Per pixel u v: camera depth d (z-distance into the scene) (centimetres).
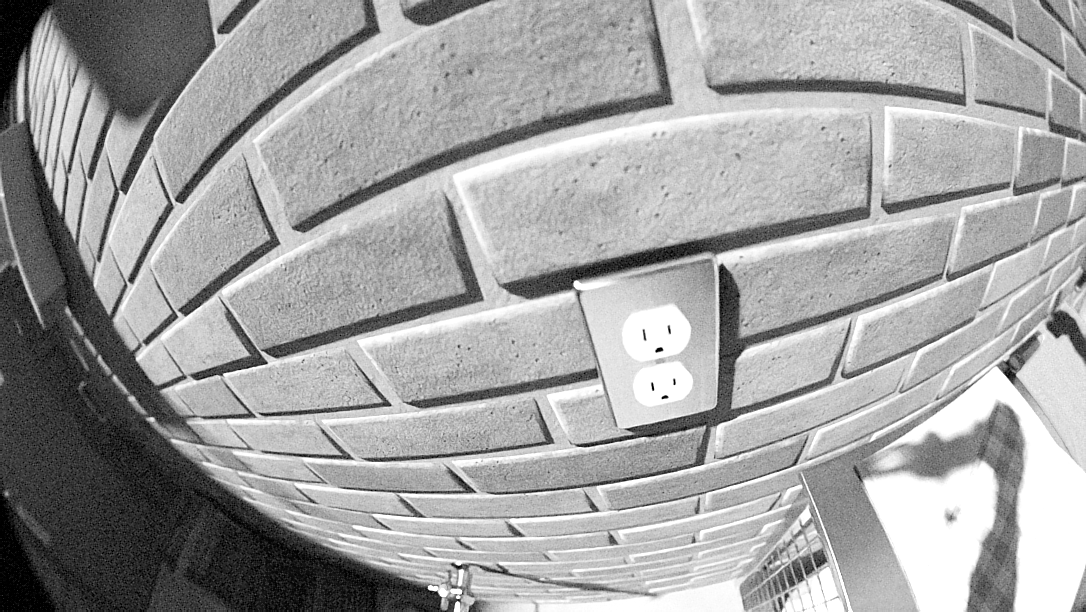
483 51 10.6
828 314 17.5
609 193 13.7
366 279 16.0
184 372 22.5
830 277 15.8
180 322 18.2
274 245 14.9
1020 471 10.9
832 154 12.2
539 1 9.5
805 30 9.2
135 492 71.7
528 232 14.6
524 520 32.5
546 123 12.3
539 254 15.2
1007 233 12.6
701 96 11.6
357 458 27.0
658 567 47.5
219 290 16.5
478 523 33.5
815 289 16.2
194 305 17.3
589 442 23.8
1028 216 11.1
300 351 19.4
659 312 16.2
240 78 9.4
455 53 10.5
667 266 15.0
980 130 9.2
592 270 16.1
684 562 46.8
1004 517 9.5
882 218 13.9
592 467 25.3
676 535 36.5
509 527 34.1
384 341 18.2
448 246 15.2
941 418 22.9
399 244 15.0
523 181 13.4
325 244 14.8
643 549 39.8
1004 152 9.3
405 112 11.7
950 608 7.7
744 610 55.5
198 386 23.3
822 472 26.5
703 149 12.6
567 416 21.5
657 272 15.1
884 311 17.2
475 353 18.6
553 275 16.2
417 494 30.4
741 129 12.0
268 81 9.9
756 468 27.1
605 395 19.7
